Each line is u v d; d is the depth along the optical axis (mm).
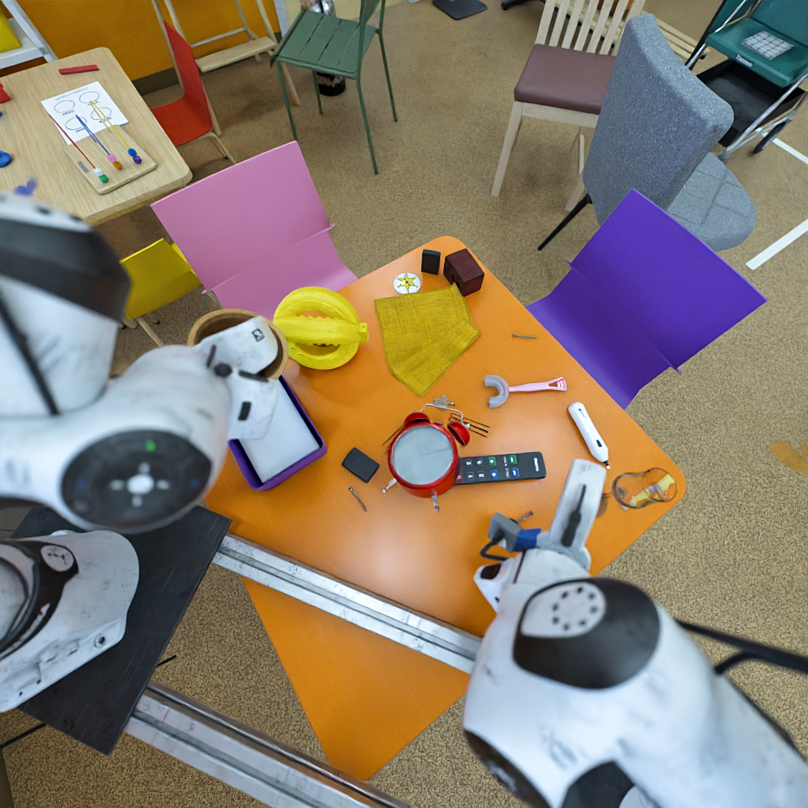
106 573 471
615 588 255
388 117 2117
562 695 236
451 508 596
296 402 659
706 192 1244
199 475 225
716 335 750
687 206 1218
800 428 1434
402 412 657
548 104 1456
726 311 720
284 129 2066
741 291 688
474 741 259
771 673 1132
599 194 1236
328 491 603
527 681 259
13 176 1175
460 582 555
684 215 1202
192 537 531
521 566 370
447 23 2502
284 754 464
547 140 2059
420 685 507
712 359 1545
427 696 502
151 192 1165
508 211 1850
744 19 1674
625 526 589
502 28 2487
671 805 221
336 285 1113
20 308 185
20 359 193
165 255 1059
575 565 359
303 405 660
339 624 533
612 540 580
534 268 1715
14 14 1499
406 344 708
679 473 622
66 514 196
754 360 1545
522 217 1836
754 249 1776
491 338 717
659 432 1420
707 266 719
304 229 965
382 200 1868
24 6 1694
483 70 2302
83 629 436
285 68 1973
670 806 222
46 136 1248
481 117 2128
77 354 214
